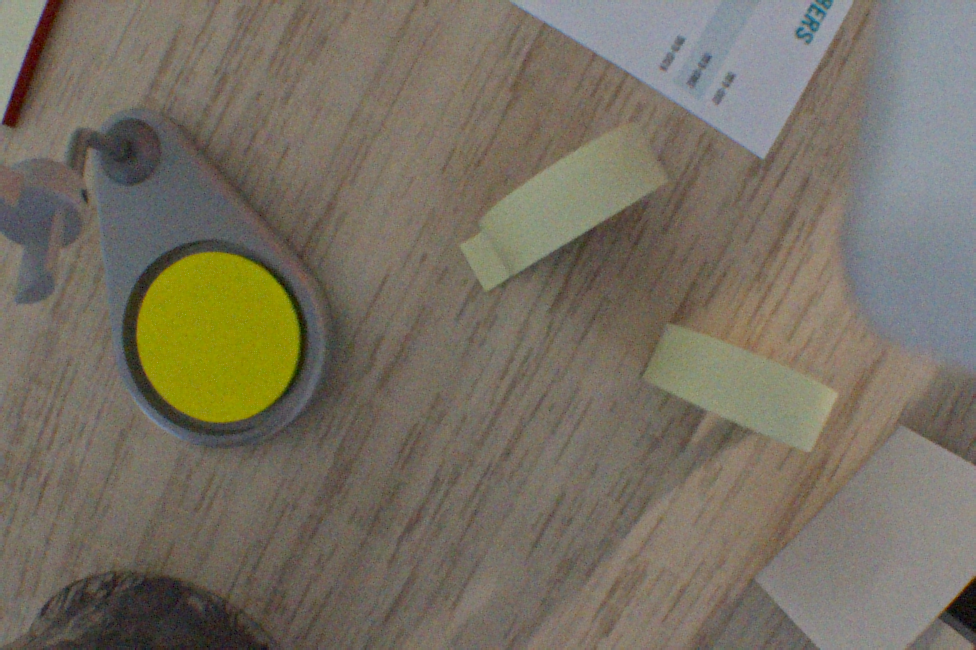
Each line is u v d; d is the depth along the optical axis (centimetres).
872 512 19.3
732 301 20.2
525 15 19.3
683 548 21.1
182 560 21.4
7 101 19.1
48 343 20.7
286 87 19.6
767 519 20.9
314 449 20.9
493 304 20.3
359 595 21.5
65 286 20.5
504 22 19.3
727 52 19.2
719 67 19.3
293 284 19.0
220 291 19.3
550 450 20.8
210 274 19.2
